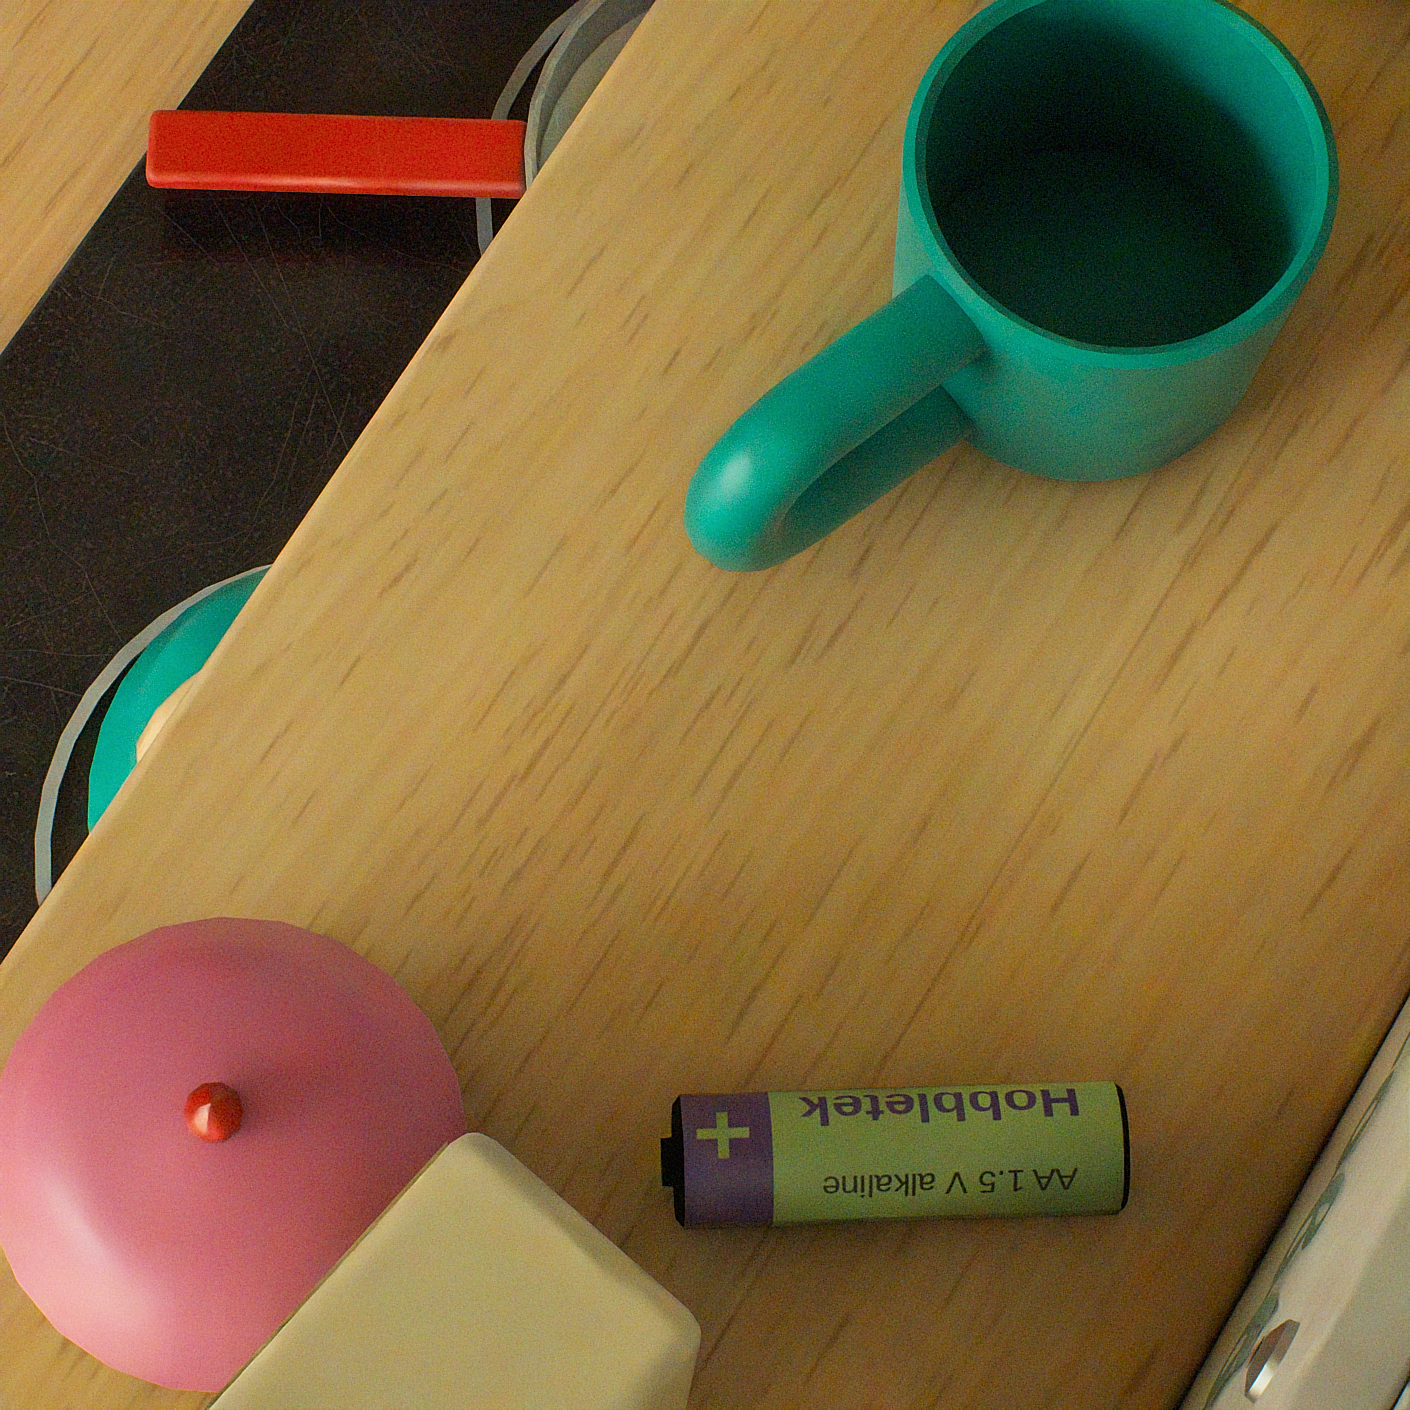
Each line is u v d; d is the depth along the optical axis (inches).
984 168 19.14
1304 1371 12.76
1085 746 18.57
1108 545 18.88
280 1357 14.65
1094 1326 17.73
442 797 18.41
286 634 18.63
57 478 31.94
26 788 31.14
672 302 19.21
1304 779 18.55
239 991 16.67
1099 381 17.53
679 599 18.74
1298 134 17.89
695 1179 17.33
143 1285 16.36
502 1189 14.86
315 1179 16.41
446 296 32.53
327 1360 14.64
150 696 28.68
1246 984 18.24
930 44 19.67
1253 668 18.71
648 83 19.57
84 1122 16.48
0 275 32.73
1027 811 18.46
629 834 18.38
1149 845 18.43
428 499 18.86
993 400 18.16
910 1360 17.66
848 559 18.82
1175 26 18.11
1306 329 19.26
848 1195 17.39
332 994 16.77
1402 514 18.97
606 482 18.91
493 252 19.28
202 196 32.74
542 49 33.19
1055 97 18.77
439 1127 16.84
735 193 19.40
